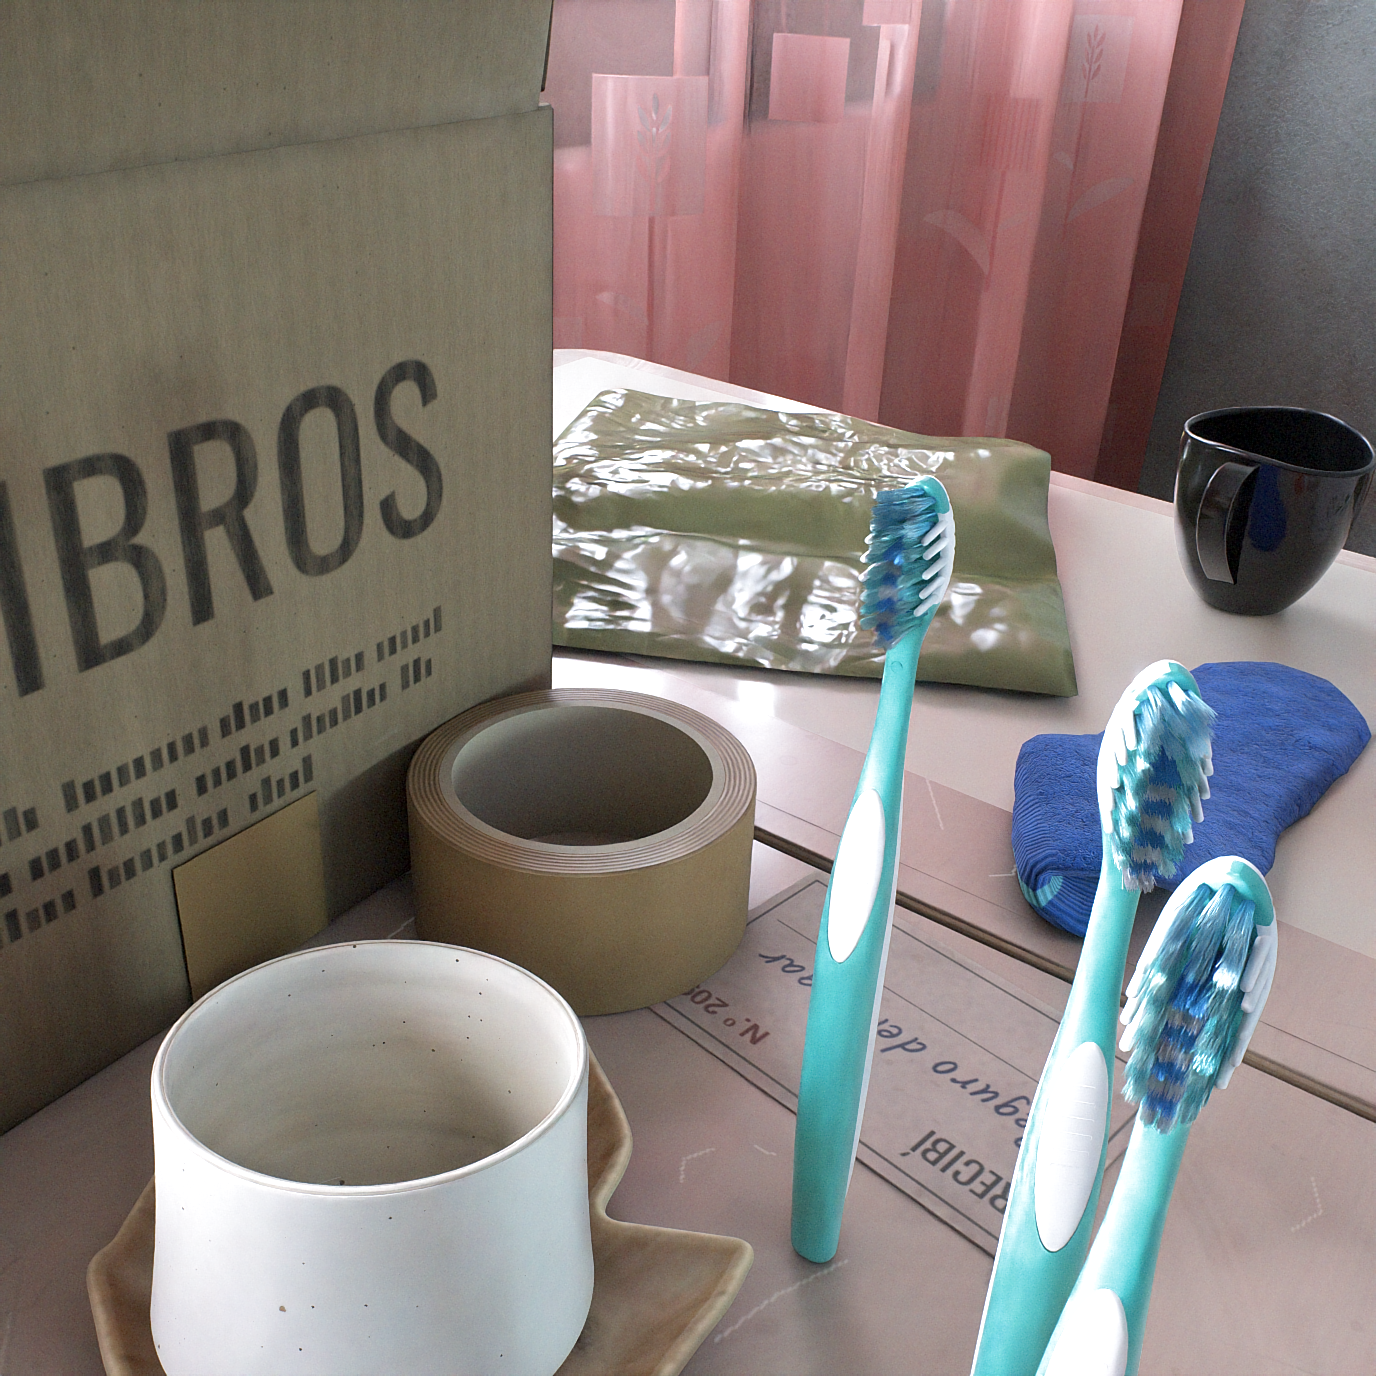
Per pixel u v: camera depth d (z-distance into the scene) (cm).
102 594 33.2
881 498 24.3
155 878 37.2
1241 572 62.7
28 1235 33.5
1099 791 20.2
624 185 107.9
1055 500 76.3
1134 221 187.3
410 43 34.9
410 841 42.0
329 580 38.8
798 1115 31.5
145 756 35.7
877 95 127.0
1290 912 46.4
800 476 73.1
